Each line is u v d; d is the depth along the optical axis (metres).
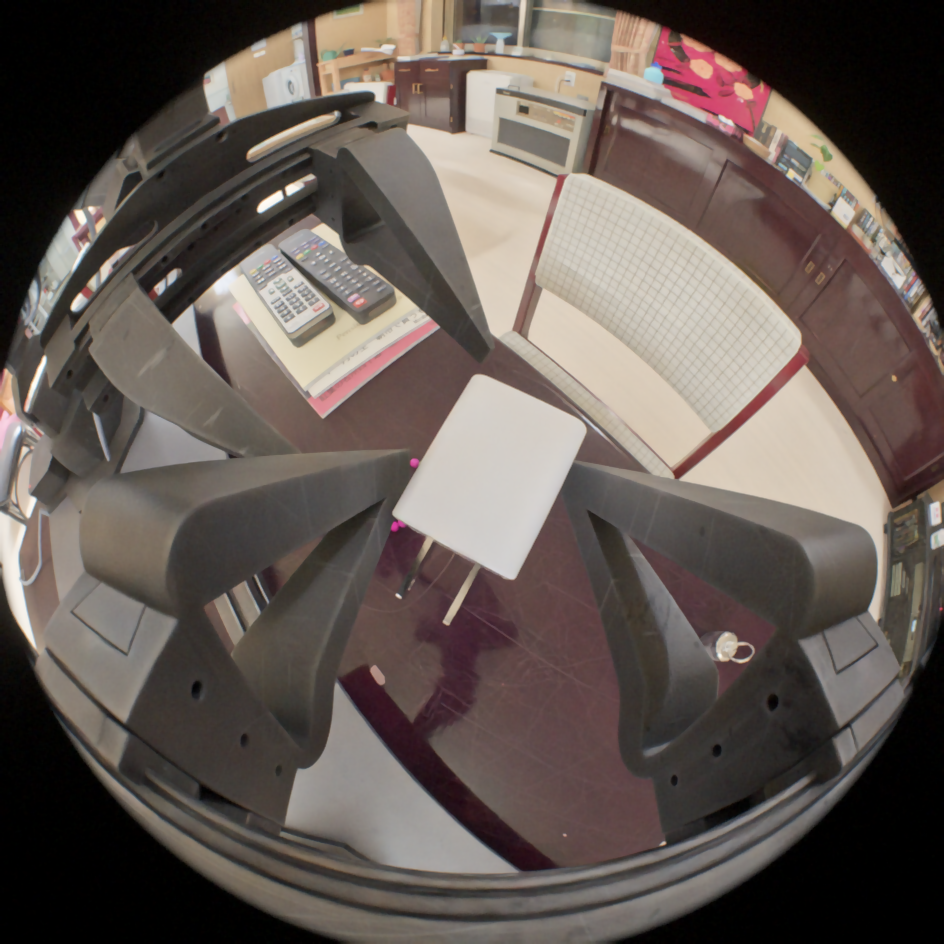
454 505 0.078
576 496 0.090
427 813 0.186
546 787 0.232
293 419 0.339
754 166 0.712
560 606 0.290
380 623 0.281
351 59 1.213
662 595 0.065
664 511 0.052
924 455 0.652
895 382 0.703
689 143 0.878
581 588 0.295
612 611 0.067
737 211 0.968
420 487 0.079
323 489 0.051
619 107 0.936
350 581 0.064
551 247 0.530
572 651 0.277
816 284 0.868
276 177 0.074
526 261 1.230
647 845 0.195
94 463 0.249
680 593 0.293
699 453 0.577
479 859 0.169
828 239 0.664
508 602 0.290
